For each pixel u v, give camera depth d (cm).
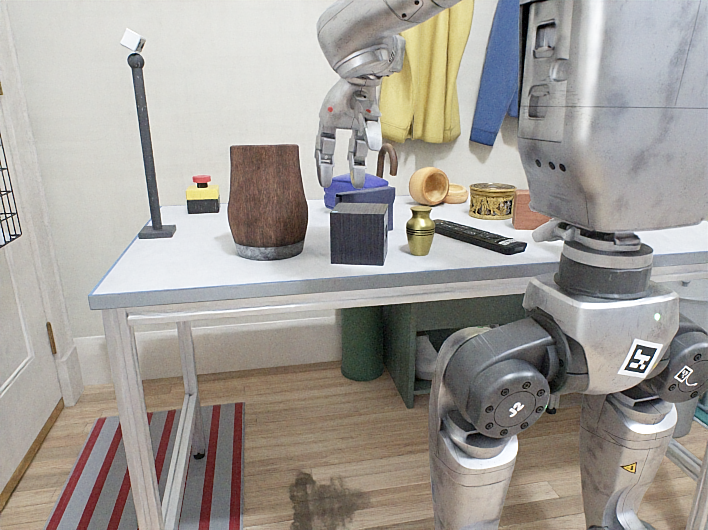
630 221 46.1
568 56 43.1
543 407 53.2
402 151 177.3
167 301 69.2
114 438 151.0
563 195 48.3
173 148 163.0
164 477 135.3
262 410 164.9
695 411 159.9
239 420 159.1
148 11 150.2
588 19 40.1
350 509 124.9
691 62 41.8
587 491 72.5
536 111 49.1
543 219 97.4
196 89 159.0
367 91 74.5
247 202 77.2
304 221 81.9
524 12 49.2
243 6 154.5
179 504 100.8
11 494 130.4
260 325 186.4
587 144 42.8
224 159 166.9
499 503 61.0
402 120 163.2
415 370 170.3
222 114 162.6
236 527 119.3
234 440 149.7
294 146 78.5
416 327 157.2
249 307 73.3
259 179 76.2
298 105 166.2
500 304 160.4
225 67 158.7
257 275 74.3
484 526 63.1
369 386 178.2
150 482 78.3
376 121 72.1
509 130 182.4
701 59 41.9
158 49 153.7
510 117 181.0
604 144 42.7
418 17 47.5
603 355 50.4
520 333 53.9
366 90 74.3
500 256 82.4
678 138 44.2
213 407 165.9
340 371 188.2
